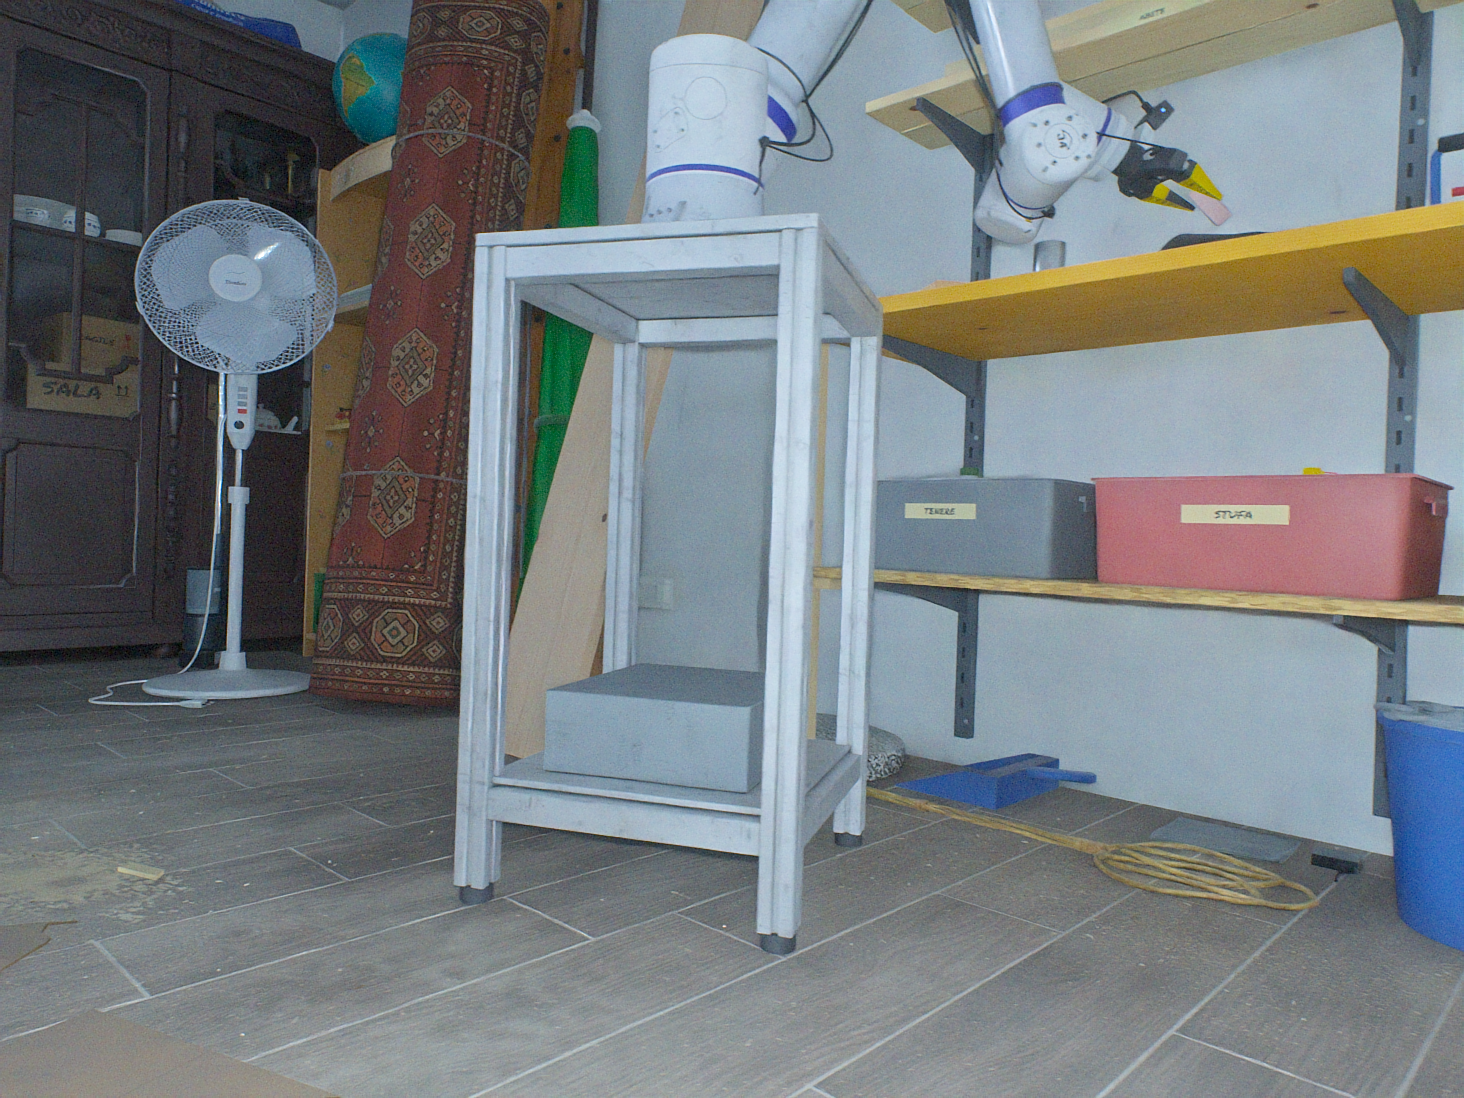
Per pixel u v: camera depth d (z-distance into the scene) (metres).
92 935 1.079
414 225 2.478
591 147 2.723
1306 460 1.623
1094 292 1.433
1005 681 1.974
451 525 2.382
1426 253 1.202
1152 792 1.777
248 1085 0.798
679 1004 0.966
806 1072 0.850
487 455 1.194
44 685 2.601
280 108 3.391
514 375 1.219
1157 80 1.745
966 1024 0.945
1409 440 1.508
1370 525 1.209
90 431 3.012
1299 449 1.631
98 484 3.032
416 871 1.305
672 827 1.122
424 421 2.390
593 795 1.182
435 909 1.179
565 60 2.817
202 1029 0.889
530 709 1.957
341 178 3.238
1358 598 1.224
